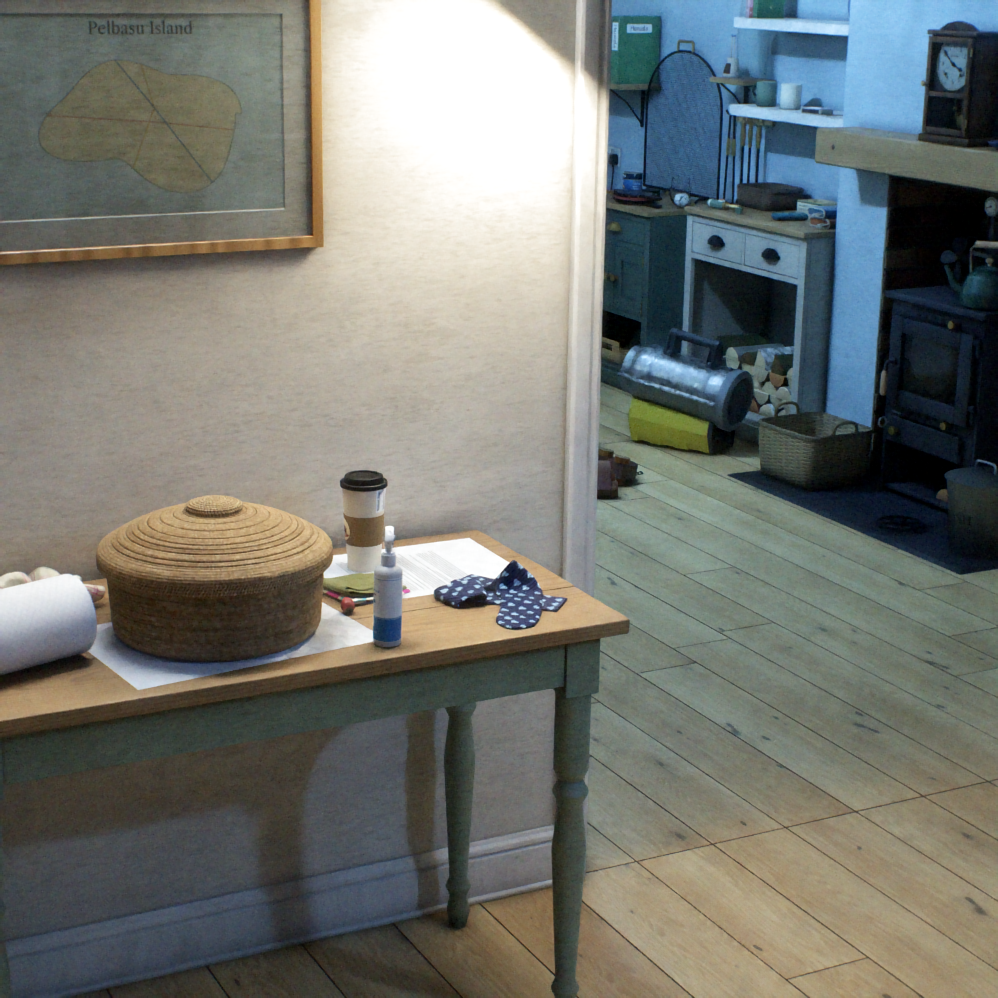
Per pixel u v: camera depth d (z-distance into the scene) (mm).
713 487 6893
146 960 3530
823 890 3916
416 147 3390
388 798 3705
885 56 6764
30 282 3135
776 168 7924
